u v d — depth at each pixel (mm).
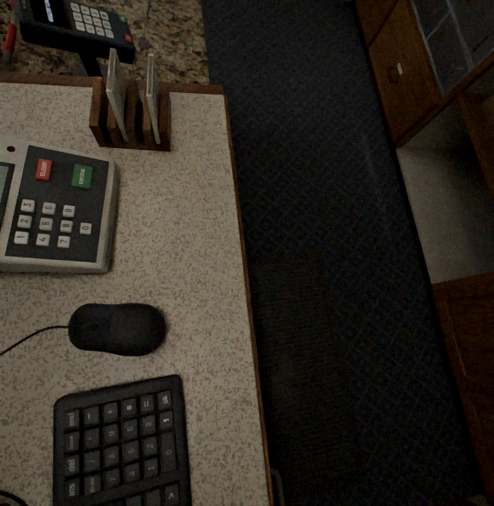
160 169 423
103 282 368
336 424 1253
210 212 421
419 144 1593
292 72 1730
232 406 361
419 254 1560
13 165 325
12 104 404
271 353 1276
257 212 1445
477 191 1620
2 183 316
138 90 414
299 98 1689
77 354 342
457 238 1505
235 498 336
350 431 1258
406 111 1479
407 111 1472
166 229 402
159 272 385
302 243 1450
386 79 1605
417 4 1395
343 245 1494
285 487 1153
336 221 1523
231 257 410
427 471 1284
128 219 395
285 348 1294
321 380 1289
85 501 294
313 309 1366
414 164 1578
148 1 693
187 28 695
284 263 1397
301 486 1165
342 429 1252
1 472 301
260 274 1359
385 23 1582
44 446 314
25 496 300
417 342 1436
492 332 1129
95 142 414
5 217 311
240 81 1635
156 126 389
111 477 300
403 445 1292
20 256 308
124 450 309
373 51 1695
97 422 309
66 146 404
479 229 1551
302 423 1227
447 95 1268
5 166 322
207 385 361
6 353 329
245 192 1460
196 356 367
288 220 1468
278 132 1596
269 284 1356
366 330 1398
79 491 291
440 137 1550
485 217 1581
